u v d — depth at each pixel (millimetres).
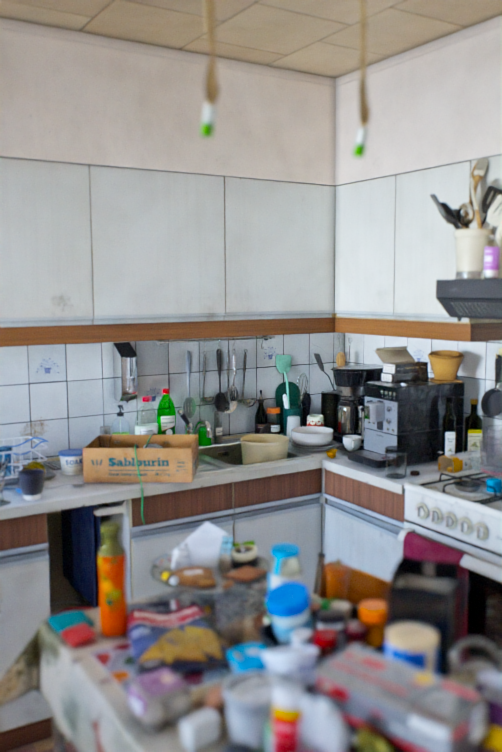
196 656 1626
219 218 3079
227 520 2950
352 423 3376
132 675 1582
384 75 3059
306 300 3351
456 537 2505
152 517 2758
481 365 3139
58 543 3179
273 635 1693
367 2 2440
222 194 3075
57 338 2793
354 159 3251
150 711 1363
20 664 1825
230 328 3184
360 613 1617
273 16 2561
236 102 3069
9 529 2482
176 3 2442
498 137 2600
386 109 3062
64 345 3112
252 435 3301
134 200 2876
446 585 1591
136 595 2754
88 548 2757
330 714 1064
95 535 2768
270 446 3118
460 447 3120
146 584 2771
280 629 1619
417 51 2890
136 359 3192
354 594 2073
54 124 2689
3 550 2478
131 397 3211
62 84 2690
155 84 2876
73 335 2824
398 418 2930
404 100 2972
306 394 3682
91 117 2757
